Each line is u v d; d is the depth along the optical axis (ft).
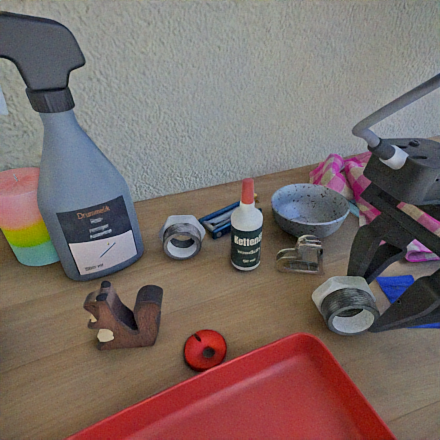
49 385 0.966
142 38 1.423
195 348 1.009
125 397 0.927
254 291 1.208
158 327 0.993
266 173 2.057
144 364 0.997
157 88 1.546
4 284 1.279
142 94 1.537
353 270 1.054
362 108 2.051
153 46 1.452
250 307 1.150
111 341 1.014
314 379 0.942
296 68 1.746
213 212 1.537
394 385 0.945
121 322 0.970
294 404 0.893
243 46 1.587
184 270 1.303
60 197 1.059
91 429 0.784
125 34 1.395
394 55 1.928
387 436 0.772
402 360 1.002
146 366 0.992
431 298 0.835
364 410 0.820
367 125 0.590
